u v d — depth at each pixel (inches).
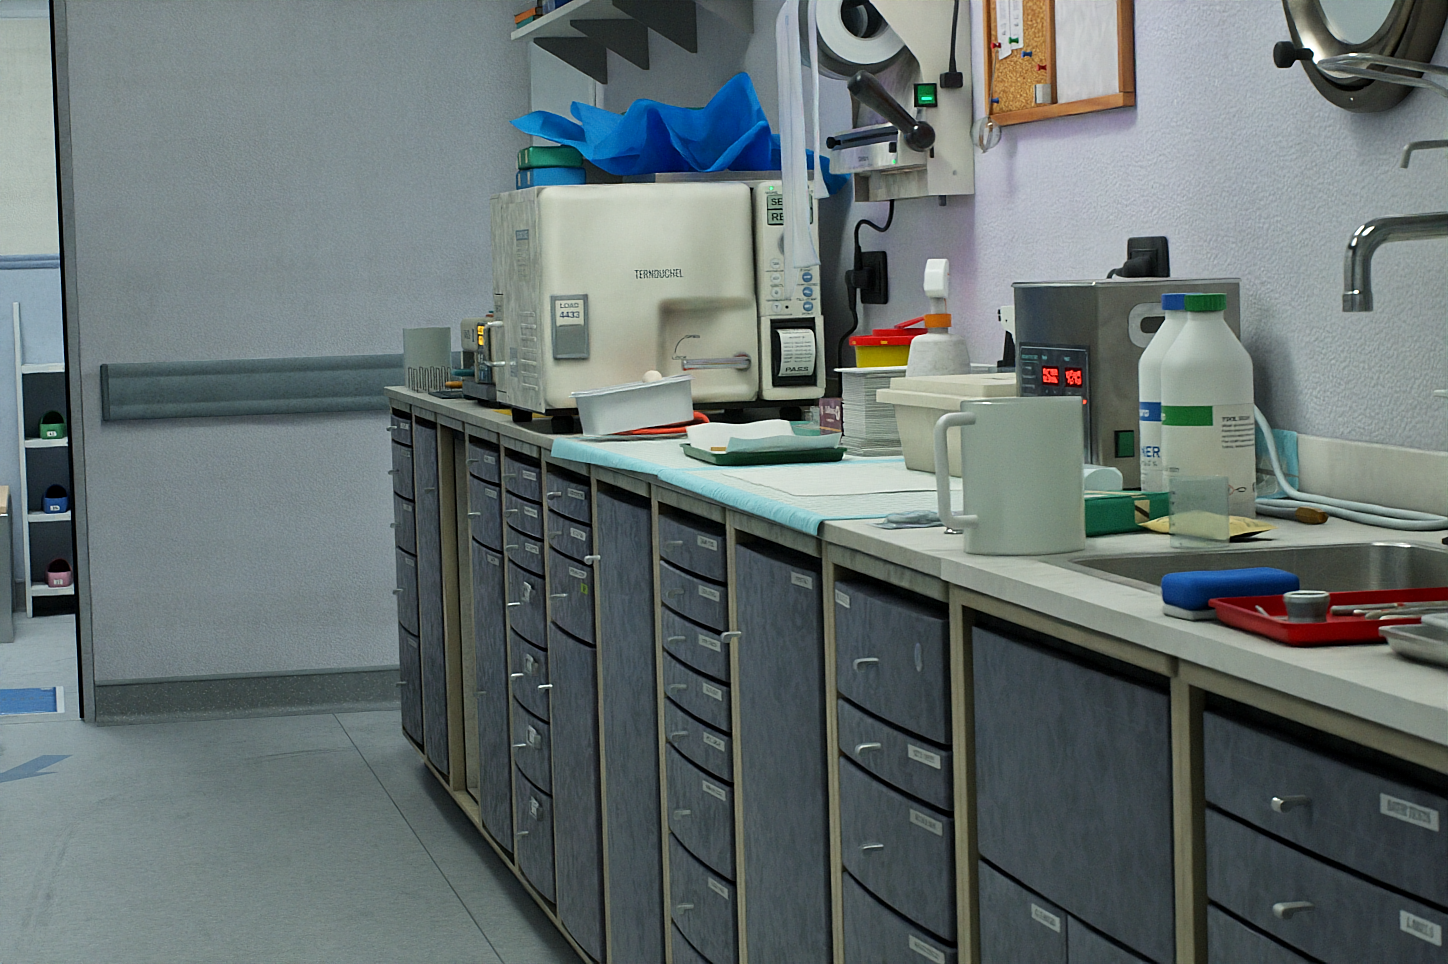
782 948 146.59
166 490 346.71
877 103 184.01
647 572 177.57
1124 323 140.77
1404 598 95.34
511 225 220.60
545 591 216.13
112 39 342.85
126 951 227.96
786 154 199.86
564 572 204.11
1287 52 133.28
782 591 143.64
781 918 146.52
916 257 200.30
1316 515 126.01
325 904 242.84
